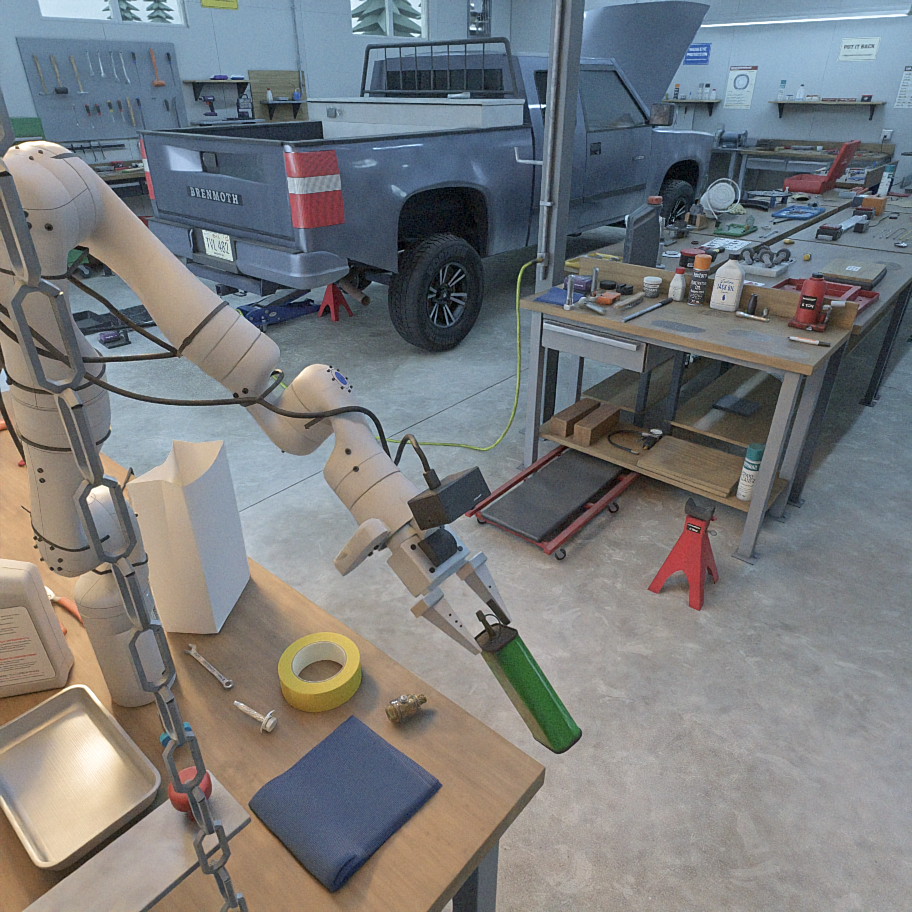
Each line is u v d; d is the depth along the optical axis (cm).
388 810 80.9
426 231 482.2
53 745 88.7
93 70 646.7
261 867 75.9
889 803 176.1
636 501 303.3
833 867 161.9
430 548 66.2
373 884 74.2
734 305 267.7
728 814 173.7
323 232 366.8
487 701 205.9
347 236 378.1
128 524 26.3
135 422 377.1
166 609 105.6
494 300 583.4
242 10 737.6
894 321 367.0
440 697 96.7
